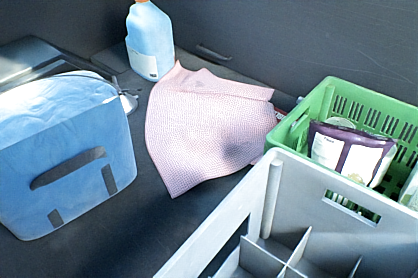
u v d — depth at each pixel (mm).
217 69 1261
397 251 527
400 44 805
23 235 729
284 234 700
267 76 1149
